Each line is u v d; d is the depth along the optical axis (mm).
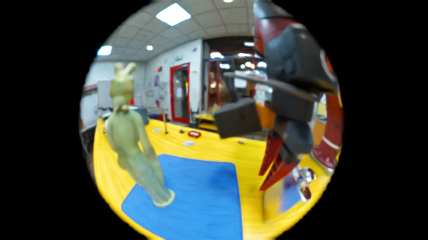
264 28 52
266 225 60
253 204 122
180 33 1588
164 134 438
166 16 754
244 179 200
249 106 73
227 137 89
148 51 2149
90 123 768
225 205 129
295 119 61
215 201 140
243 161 272
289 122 66
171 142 371
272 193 107
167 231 53
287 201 56
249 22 1014
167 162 249
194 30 1533
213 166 251
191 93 2659
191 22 1168
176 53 2399
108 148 216
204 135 454
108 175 106
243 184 184
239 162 269
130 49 1462
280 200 72
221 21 1155
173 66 2632
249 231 59
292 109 62
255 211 103
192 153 312
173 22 1033
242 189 169
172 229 62
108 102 944
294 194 51
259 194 145
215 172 228
